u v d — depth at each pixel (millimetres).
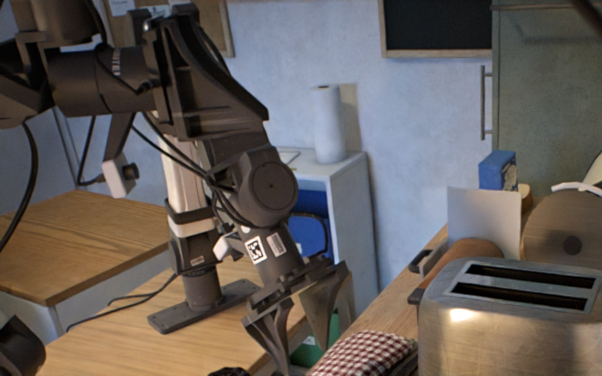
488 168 1365
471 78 2237
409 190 2522
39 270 1840
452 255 1083
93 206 2285
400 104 2379
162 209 2212
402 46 2263
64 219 2189
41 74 672
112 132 693
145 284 1293
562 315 762
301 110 2550
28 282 1776
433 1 2155
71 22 632
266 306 796
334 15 2326
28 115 656
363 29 2308
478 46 2163
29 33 634
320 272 792
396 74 2334
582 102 1563
